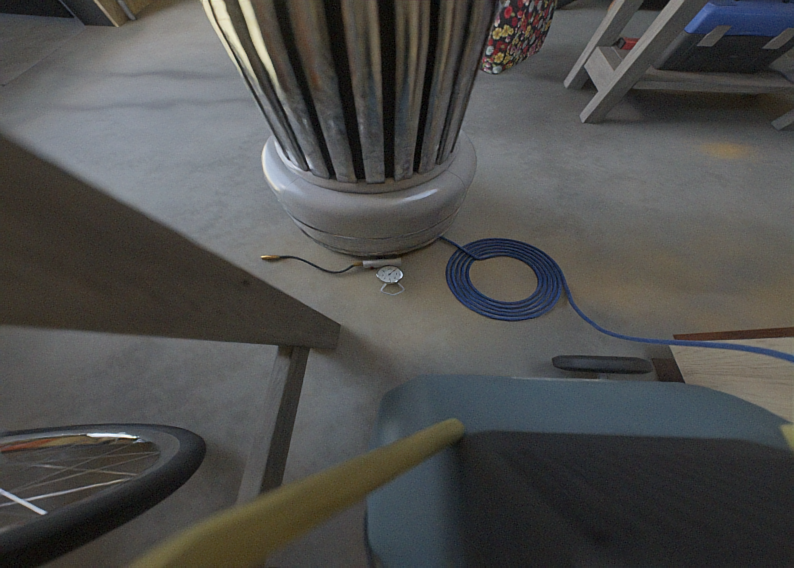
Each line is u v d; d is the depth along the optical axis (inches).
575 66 39.69
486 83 42.00
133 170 31.15
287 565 15.63
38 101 37.38
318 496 4.43
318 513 4.27
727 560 3.05
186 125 35.42
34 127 34.61
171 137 34.17
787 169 33.47
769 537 3.40
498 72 43.28
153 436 16.56
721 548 3.20
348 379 20.60
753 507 4.10
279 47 9.73
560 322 23.16
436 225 21.94
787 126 36.73
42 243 3.28
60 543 7.87
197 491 17.18
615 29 34.05
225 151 33.07
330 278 24.81
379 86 10.88
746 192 31.35
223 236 26.87
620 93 33.01
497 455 6.25
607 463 5.61
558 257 26.42
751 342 15.49
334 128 12.90
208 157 32.48
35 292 3.25
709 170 33.09
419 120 14.02
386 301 23.80
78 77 40.57
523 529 4.15
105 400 19.59
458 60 11.18
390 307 23.53
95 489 17.13
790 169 33.48
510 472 5.40
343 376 20.70
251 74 11.72
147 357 21.10
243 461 17.98
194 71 42.05
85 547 15.83
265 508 3.89
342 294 24.05
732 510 3.97
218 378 20.46
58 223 3.43
